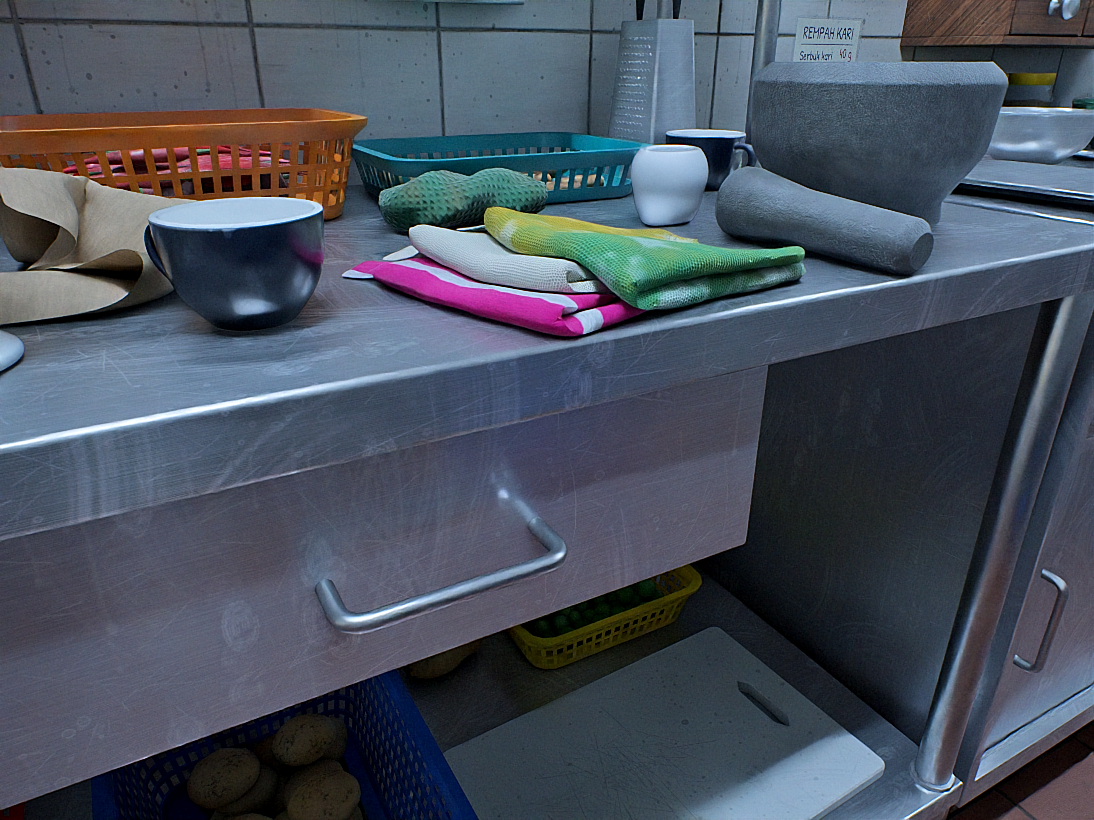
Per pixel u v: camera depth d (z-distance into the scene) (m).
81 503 0.306
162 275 0.441
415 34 0.864
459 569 0.426
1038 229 0.651
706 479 0.497
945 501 0.872
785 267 0.485
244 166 0.642
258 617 0.376
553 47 0.947
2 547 0.309
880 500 0.952
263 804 0.824
